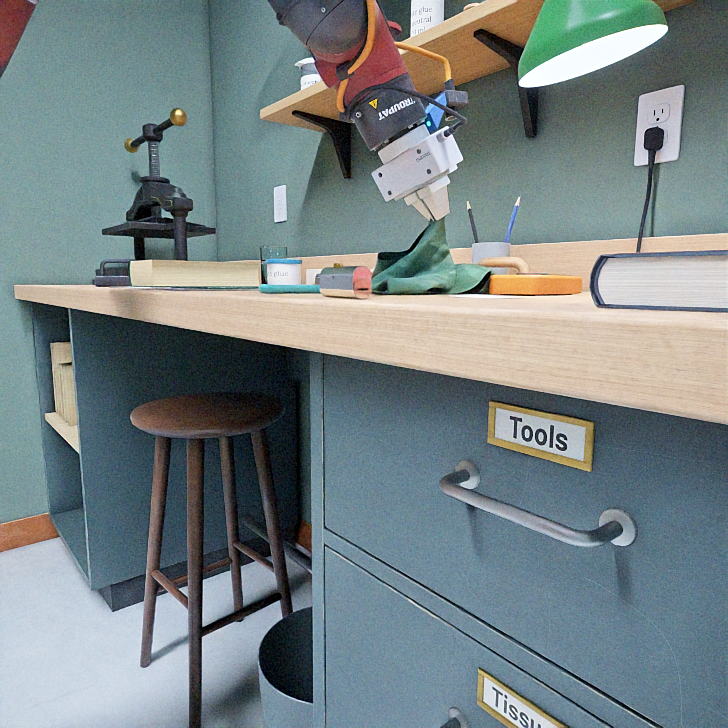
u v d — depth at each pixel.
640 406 0.256
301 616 1.029
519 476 0.360
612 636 0.320
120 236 1.971
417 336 0.365
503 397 0.364
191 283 1.057
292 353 1.733
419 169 0.645
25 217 1.779
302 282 1.691
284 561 1.254
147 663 1.298
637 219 0.935
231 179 2.058
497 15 0.885
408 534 0.451
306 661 1.041
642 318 0.253
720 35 0.818
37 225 1.803
